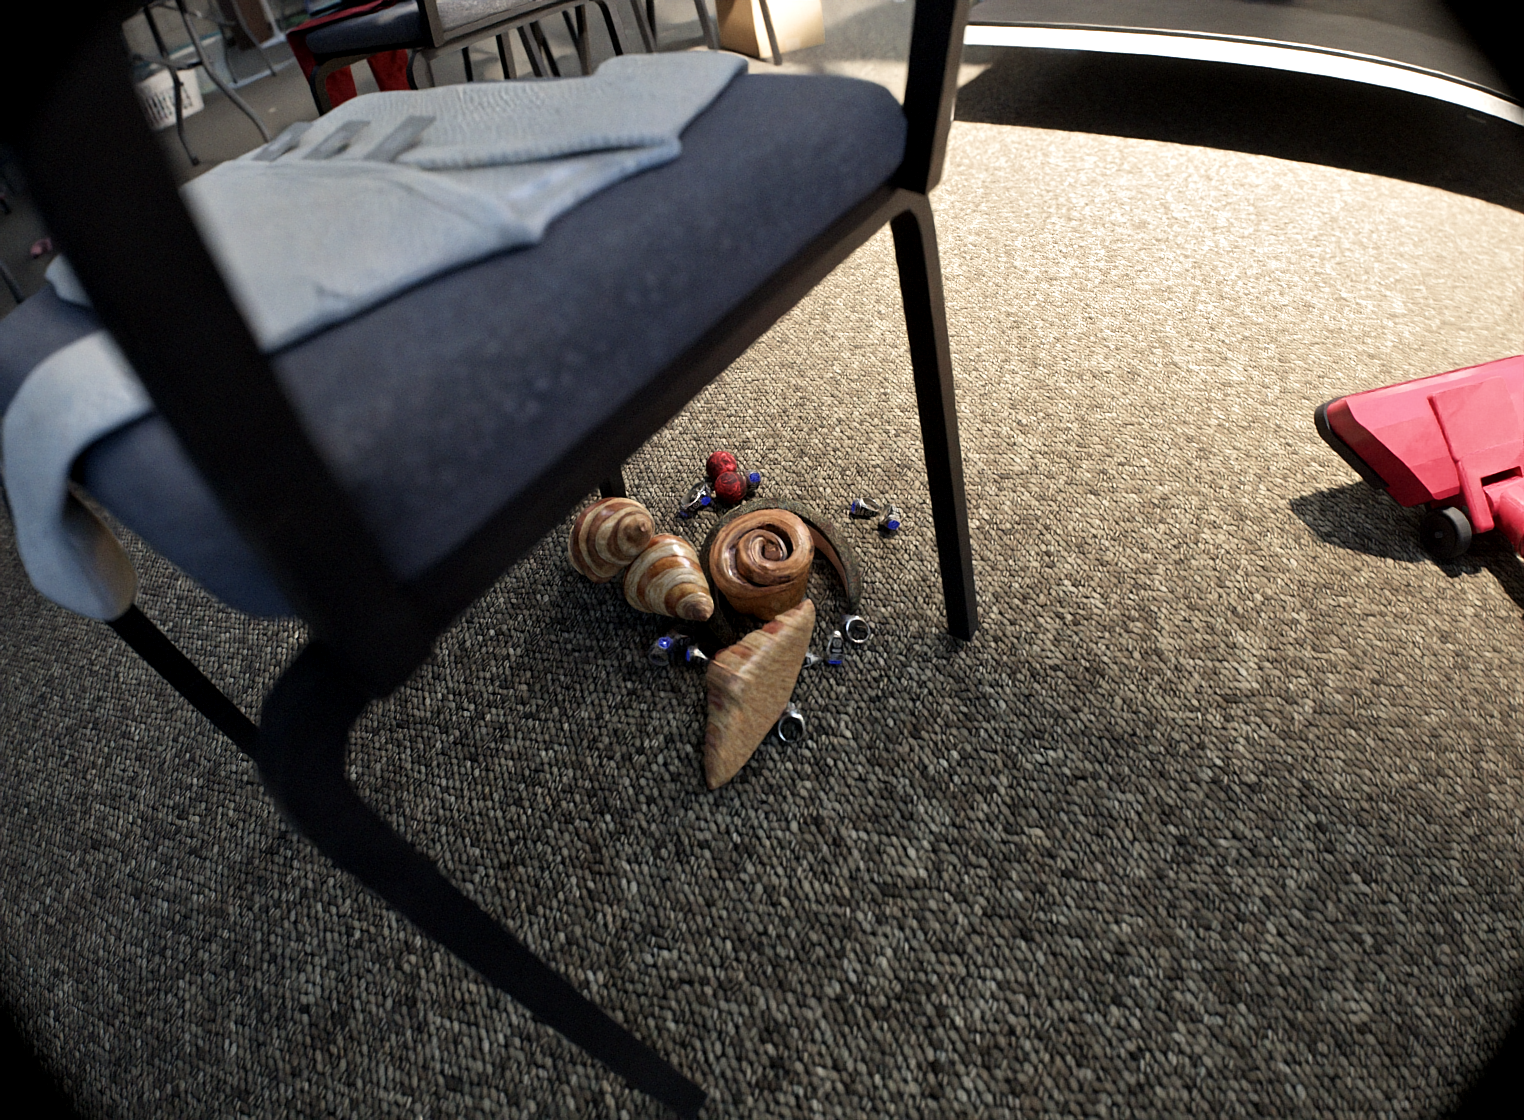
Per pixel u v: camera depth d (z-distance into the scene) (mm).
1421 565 667
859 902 541
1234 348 940
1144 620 674
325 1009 530
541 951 545
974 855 553
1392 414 649
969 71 1963
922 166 380
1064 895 523
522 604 795
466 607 250
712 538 766
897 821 579
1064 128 1568
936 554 764
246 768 694
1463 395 646
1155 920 501
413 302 247
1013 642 678
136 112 97
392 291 250
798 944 527
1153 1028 455
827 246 353
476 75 2914
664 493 890
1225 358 928
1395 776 538
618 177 300
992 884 537
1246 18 1301
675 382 291
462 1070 492
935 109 357
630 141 308
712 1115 458
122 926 590
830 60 2220
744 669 601
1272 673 617
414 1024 517
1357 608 647
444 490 206
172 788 687
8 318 344
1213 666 631
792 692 643
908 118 367
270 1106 482
